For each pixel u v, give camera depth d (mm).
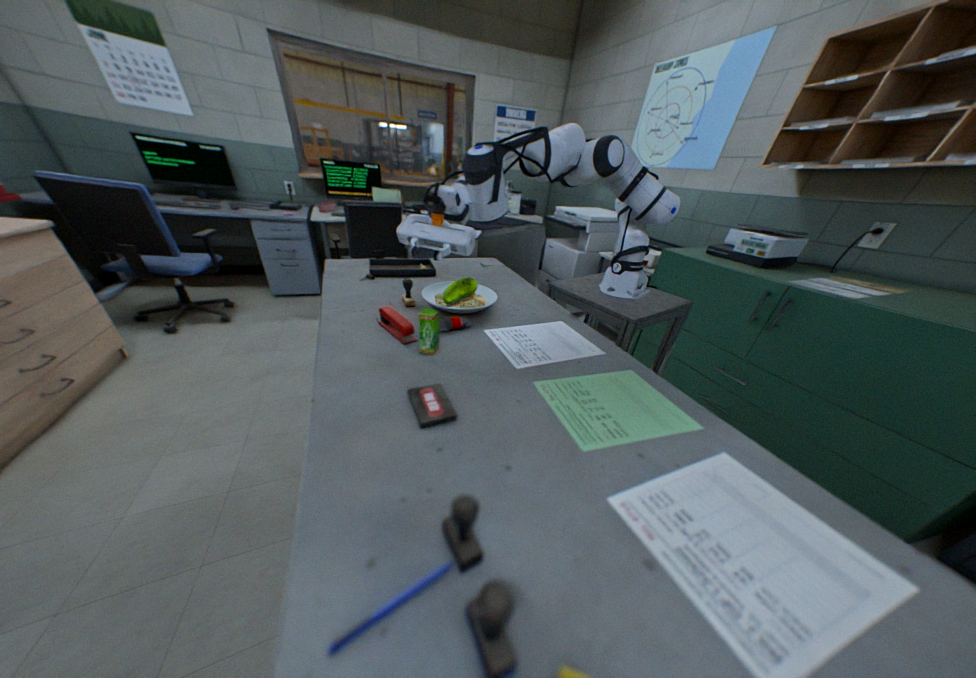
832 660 383
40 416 1708
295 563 409
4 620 1121
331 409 641
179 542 1292
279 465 1594
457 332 959
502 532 456
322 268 3910
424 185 3682
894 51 1753
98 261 3083
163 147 2885
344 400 666
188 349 2372
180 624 1097
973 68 1590
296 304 3144
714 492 544
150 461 1583
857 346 1457
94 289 2983
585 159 999
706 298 1986
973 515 1566
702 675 356
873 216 1820
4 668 1039
